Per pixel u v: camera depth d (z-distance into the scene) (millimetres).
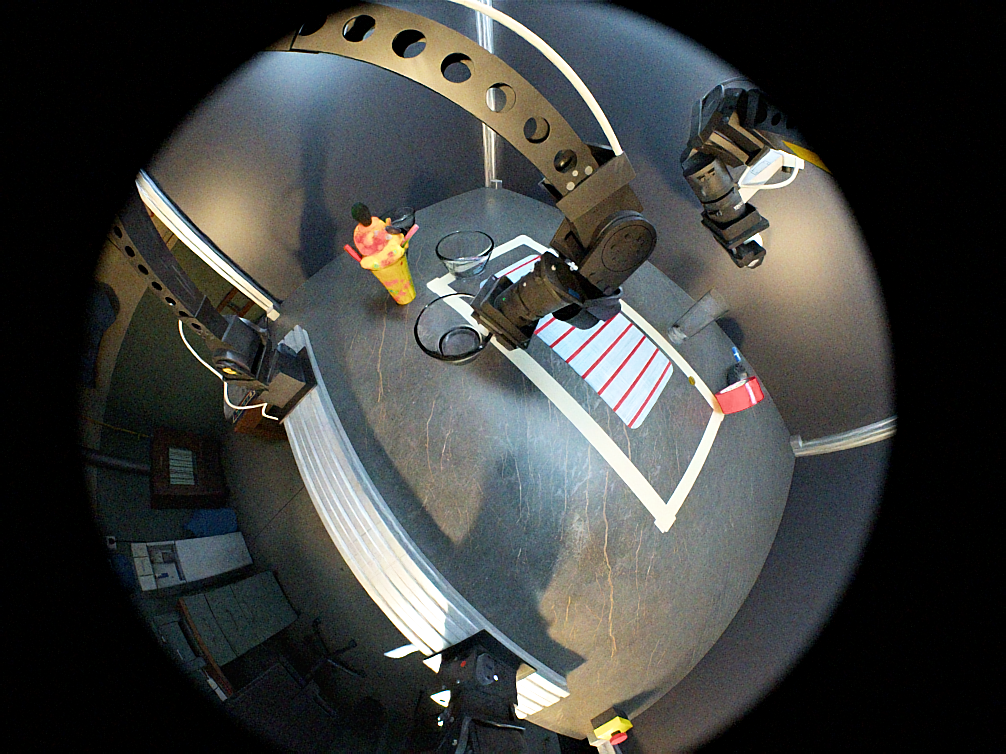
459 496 302
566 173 80
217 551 521
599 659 177
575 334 382
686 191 234
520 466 312
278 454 1026
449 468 316
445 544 277
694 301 418
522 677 153
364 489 275
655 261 450
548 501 292
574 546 265
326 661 458
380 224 277
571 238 160
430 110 291
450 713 75
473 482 308
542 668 175
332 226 452
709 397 325
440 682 126
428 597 217
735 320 330
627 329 383
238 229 235
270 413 1130
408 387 364
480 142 472
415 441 332
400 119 280
